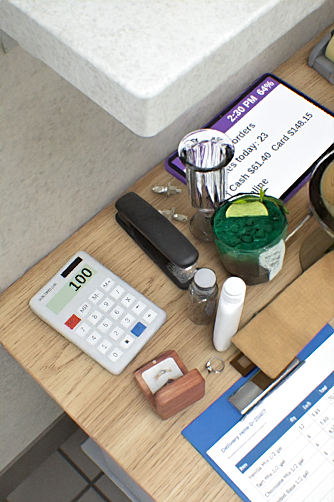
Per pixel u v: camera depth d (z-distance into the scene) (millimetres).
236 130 966
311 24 1058
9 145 682
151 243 876
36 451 1375
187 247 816
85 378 794
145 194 923
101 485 1439
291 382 791
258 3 334
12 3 334
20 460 1334
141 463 747
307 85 1027
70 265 845
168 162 937
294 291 841
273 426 765
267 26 346
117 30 323
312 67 1043
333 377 795
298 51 1062
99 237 889
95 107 755
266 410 774
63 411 1366
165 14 329
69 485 1438
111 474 1413
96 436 761
